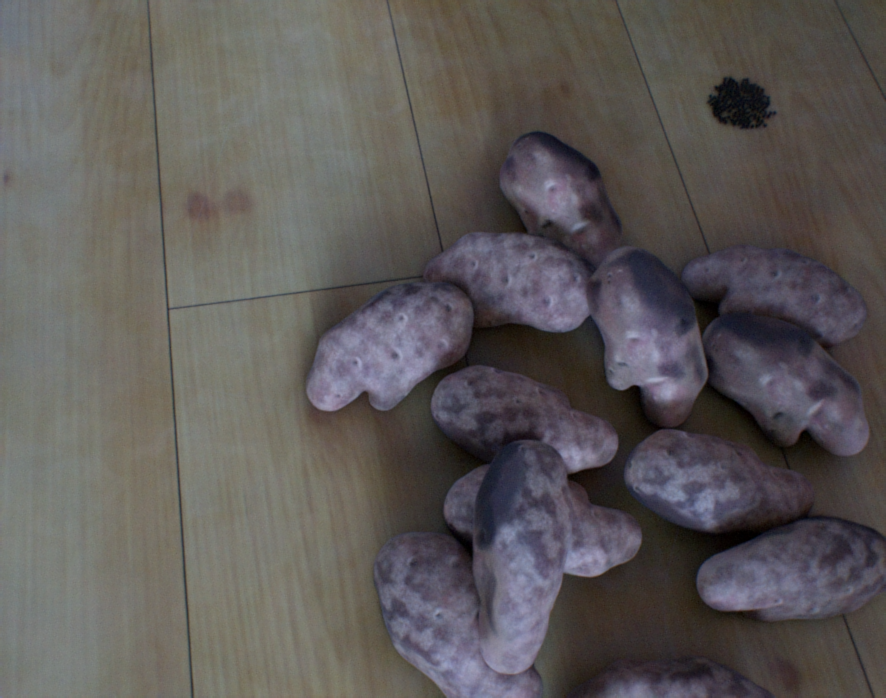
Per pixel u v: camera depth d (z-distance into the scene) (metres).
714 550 0.551
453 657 0.470
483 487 0.462
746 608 0.500
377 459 0.563
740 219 0.663
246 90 0.687
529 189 0.612
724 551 0.514
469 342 0.576
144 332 0.592
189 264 0.617
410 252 0.632
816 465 0.580
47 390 0.570
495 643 0.449
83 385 0.573
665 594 0.537
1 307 0.593
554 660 0.517
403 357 0.552
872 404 0.602
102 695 0.494
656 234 0.652
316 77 0.697
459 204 0.653
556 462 0.461
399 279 0.623
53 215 0.627
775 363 0.551
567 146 0.619
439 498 0.555
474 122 0.688
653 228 0.654
